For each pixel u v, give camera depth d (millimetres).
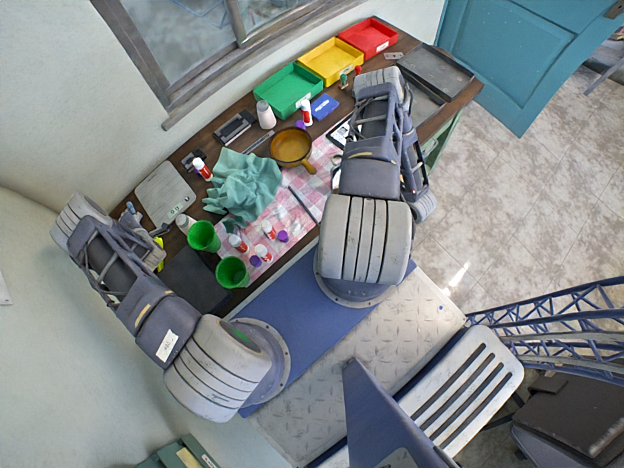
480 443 1387
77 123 696
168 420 610
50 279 587
